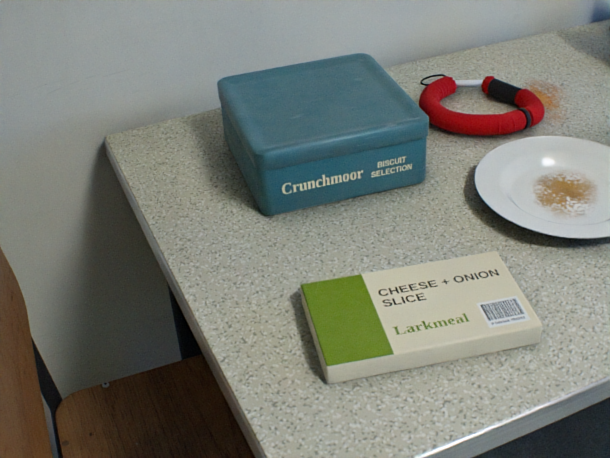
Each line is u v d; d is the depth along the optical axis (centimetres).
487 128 101.6
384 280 78.8
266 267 85.0
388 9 117.8
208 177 99.1
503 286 77.2
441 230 88.4
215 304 80.8
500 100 110.9
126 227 119.2
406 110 93.8
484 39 127.0
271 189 90.1
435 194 93.8
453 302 75.8
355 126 91.4
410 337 72.5
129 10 103.3
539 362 72.2
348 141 89.5
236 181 98.1
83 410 110.3
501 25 126.9
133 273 123.7
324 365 71.2
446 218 90.1
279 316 78.9
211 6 107.3
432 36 123.1
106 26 103.1
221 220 92.0
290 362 74.0
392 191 94.7
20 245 113.8
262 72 102.8
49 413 130.7
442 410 68.5
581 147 97.0
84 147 110.4
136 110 110.7
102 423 108.3
